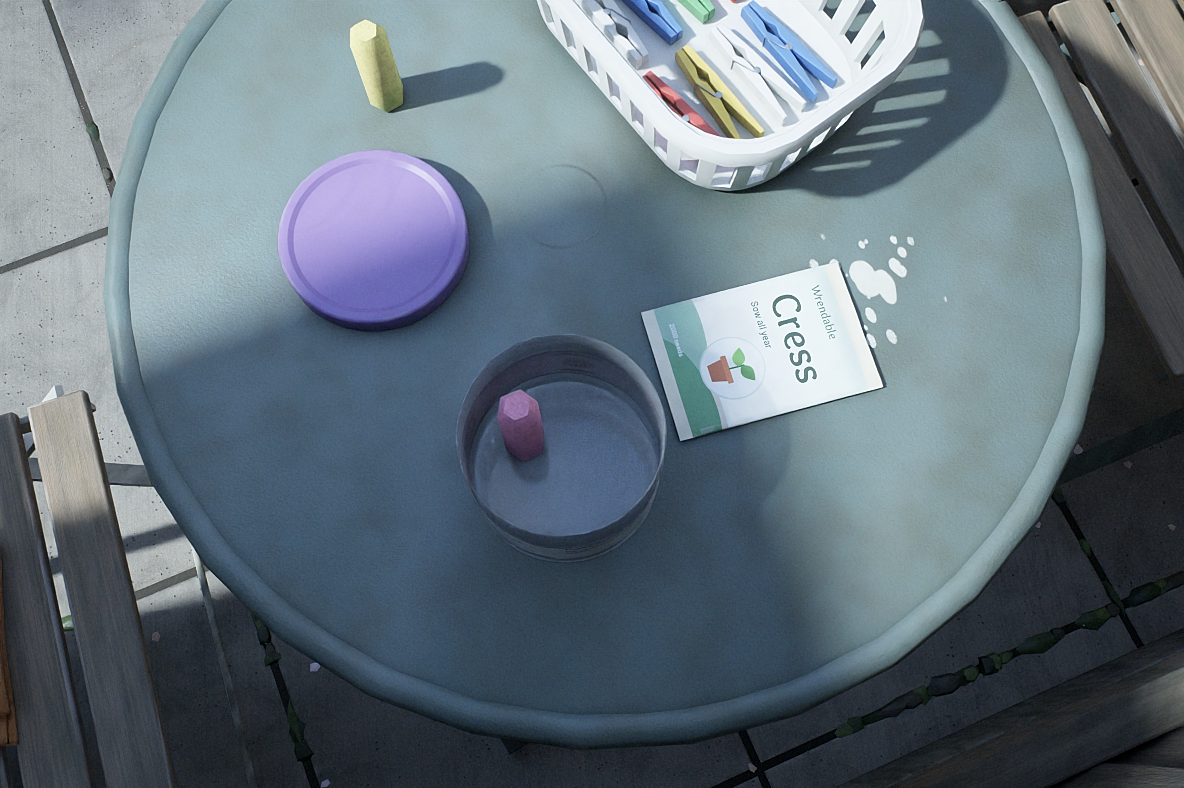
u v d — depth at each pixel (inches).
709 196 26.89
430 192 26.33
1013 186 26.93
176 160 27.18
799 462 25.04
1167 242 56.83
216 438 25.23
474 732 23.76
